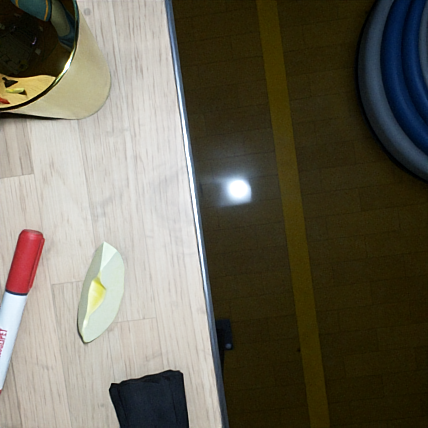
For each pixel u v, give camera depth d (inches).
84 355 15.20
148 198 14.88
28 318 15.22
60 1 8.87
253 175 48.39
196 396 15.11
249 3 47.64
